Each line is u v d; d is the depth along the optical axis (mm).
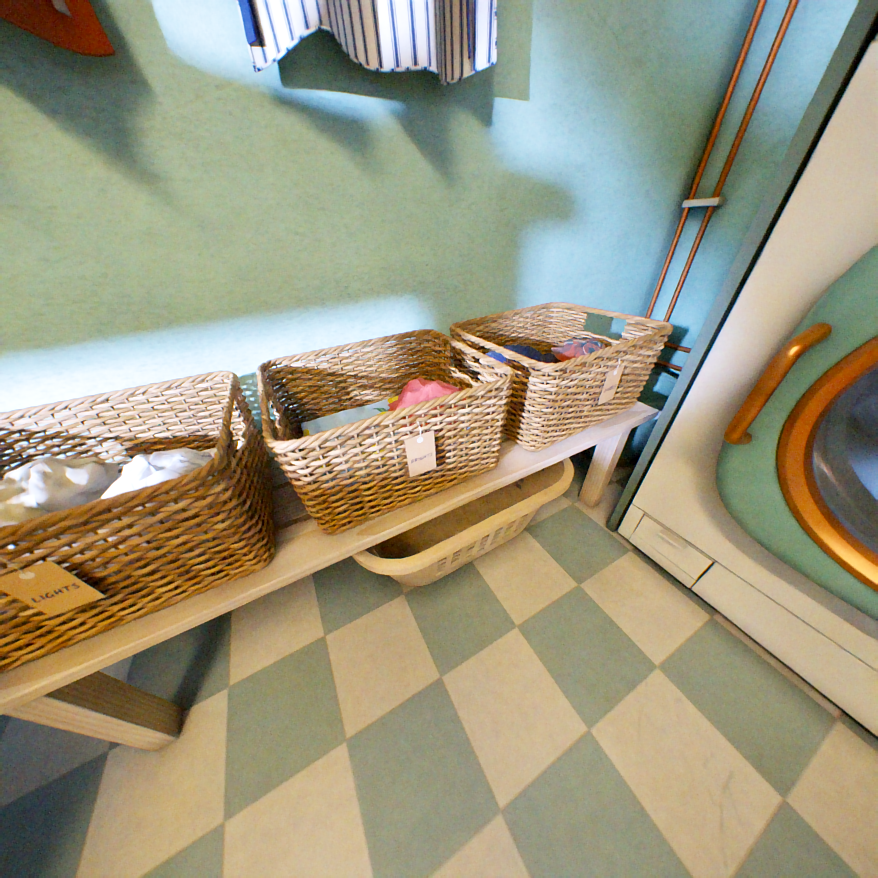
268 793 410
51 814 406
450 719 461
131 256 409
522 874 349
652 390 891
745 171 718
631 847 360
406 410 339
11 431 399
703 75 660
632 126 645
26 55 305
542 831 373
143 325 450
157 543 287
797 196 321
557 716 457
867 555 340
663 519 579
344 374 564
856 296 283
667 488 552
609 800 389
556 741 436
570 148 608
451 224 578
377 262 553
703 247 828
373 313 597
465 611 588
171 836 385
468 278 652
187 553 311
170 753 447
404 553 694
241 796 409
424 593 620
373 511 422
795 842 357
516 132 548
